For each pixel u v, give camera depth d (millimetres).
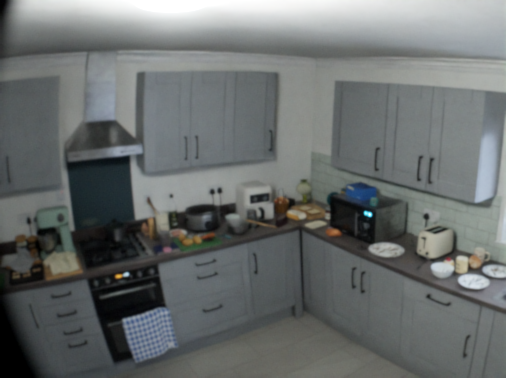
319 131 4014
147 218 2729
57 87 1738
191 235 2706
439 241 2891
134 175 2611
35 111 1620
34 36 1007
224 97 2906
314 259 3337
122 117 2456
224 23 1430
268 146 3320
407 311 2746
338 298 3206
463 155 2693
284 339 3114
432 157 2830
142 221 2690
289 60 3666
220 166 3286
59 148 1819
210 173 3211
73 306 1742
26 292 1417
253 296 3057
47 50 1544
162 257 2349
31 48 1311
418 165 2859
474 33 1535
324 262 3243
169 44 2128
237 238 2910
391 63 3355
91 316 1864
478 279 2623
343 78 3742
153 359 2329
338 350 3082
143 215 2711
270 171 3741
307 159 4091
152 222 2586
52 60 1829
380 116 3079
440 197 3206
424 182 2892
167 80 2467
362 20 1400
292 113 3842
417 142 2908
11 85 1406
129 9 937
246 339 3000
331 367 2841
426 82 3189
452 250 3044
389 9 1163
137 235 2583
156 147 2491
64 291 1690
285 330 3251
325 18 1371
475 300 2379
